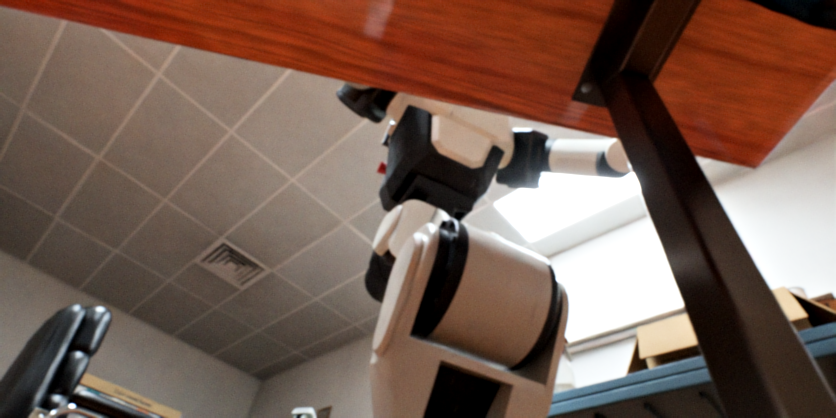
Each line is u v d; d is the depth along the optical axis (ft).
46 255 15.634
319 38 1.576
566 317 1.525
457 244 1.408
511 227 12.368
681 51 1.478
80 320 4.302
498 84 1.626
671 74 1.535
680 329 2.879
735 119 1.626
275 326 17.442
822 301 7.128
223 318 17.428
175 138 11.404
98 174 12.601
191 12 1.558
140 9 1.570
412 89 1.676
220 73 9.973
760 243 9.031
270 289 15.700
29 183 13.129
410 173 2.828
